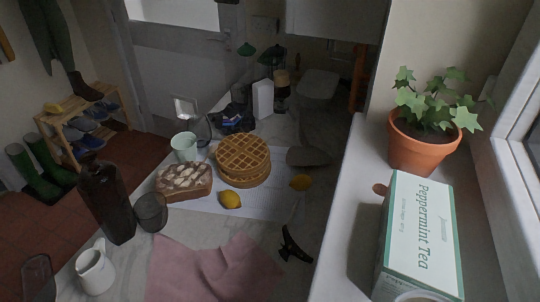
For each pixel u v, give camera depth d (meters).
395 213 0.332
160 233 0.787
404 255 0.293
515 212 0.306
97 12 2.044
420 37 0.471
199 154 1.035
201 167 0.852
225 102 1.307
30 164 1.918
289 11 0.914
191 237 0.775
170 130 2.379
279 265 0.708
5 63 1.817
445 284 0.269
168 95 2.170
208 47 1.778
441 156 0.426
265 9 1.492
